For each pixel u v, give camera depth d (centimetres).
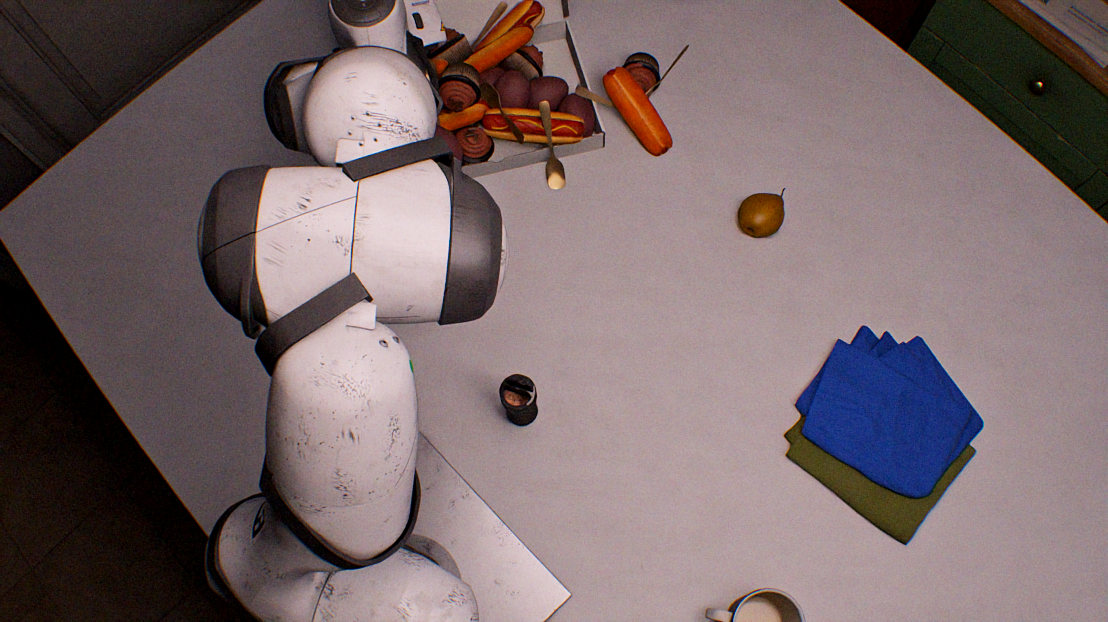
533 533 106.1
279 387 52.1
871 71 129.4
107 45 192.0
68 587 187.4
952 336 114.0
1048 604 100.9
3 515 193.4
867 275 117.4
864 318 115.2
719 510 106.6
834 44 131.2
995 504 105.8
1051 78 137.8
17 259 120.7
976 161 123.6
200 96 129.9
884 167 123.3
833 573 103.5
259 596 65.4
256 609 66.9
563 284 117.7
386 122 57.7
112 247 121.0
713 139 125.3
